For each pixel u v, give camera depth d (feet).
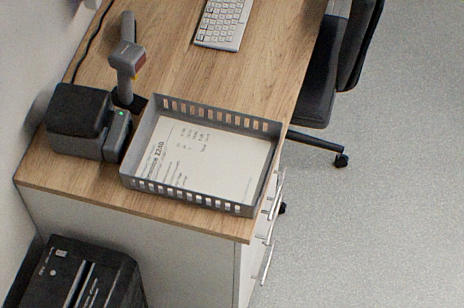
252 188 5.490
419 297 7.743
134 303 6.407
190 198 5.468
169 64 6.052
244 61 6.048
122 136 5.526
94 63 6.075
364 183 8.376
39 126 5.806
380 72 9.074
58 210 5.876
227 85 5.943
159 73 6.013
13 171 5.603
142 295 6.668
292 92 5.897
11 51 5.063
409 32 9.347
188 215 5.420
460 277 7.834
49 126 5.346
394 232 8.090
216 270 5.984
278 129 5.583
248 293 7.215
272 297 7.782
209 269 6.009
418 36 9.314
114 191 5.526
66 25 5.829
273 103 5.853
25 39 5.216
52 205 5.826
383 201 8.266
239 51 6.096
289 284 7.844
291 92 5.897
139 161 5.623
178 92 5.923
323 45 7.166
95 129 5.283
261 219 6.429
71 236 6.270
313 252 8.005
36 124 5.779
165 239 5.751
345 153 8.561
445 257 7.942
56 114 5.326
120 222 5.724
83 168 5.623
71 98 5.385
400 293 7.768
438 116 8.763
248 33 6.180
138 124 5.527
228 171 5.561
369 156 8.535
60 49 5.840
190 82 5.965
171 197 5.453
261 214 6.301
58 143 5.532
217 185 5.509
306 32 6.170
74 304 5.825
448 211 8.191
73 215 5.874
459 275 7.844
